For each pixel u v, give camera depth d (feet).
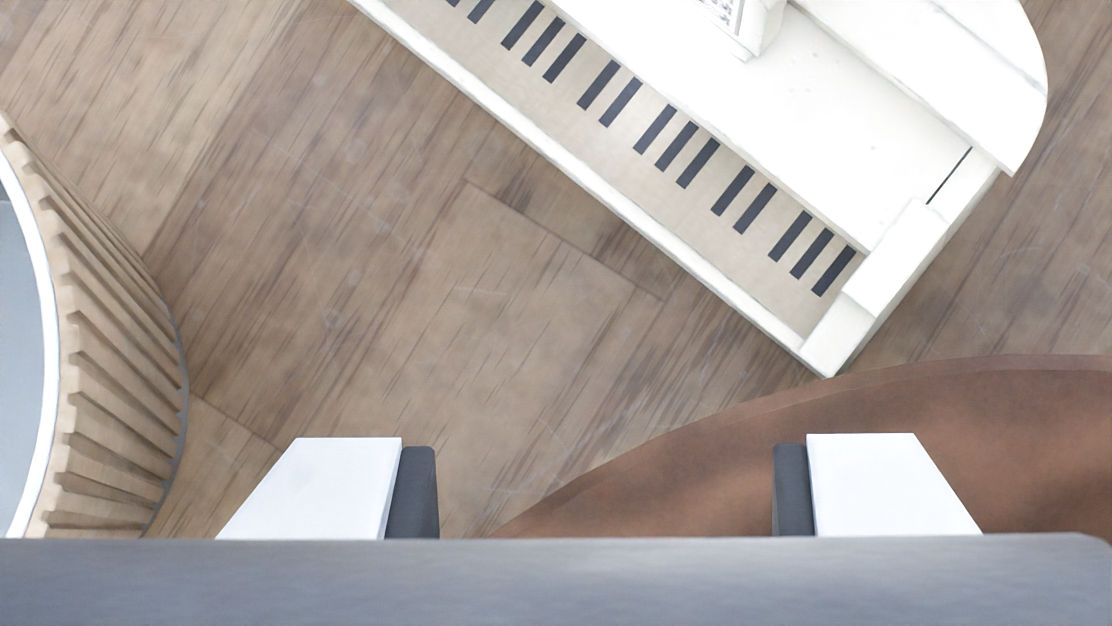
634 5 1.106
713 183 1.132
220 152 1.381
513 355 1.352
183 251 1.379
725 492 1.124
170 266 1.379
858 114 1.090
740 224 1.128
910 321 1.329
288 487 0.465
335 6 1.380
